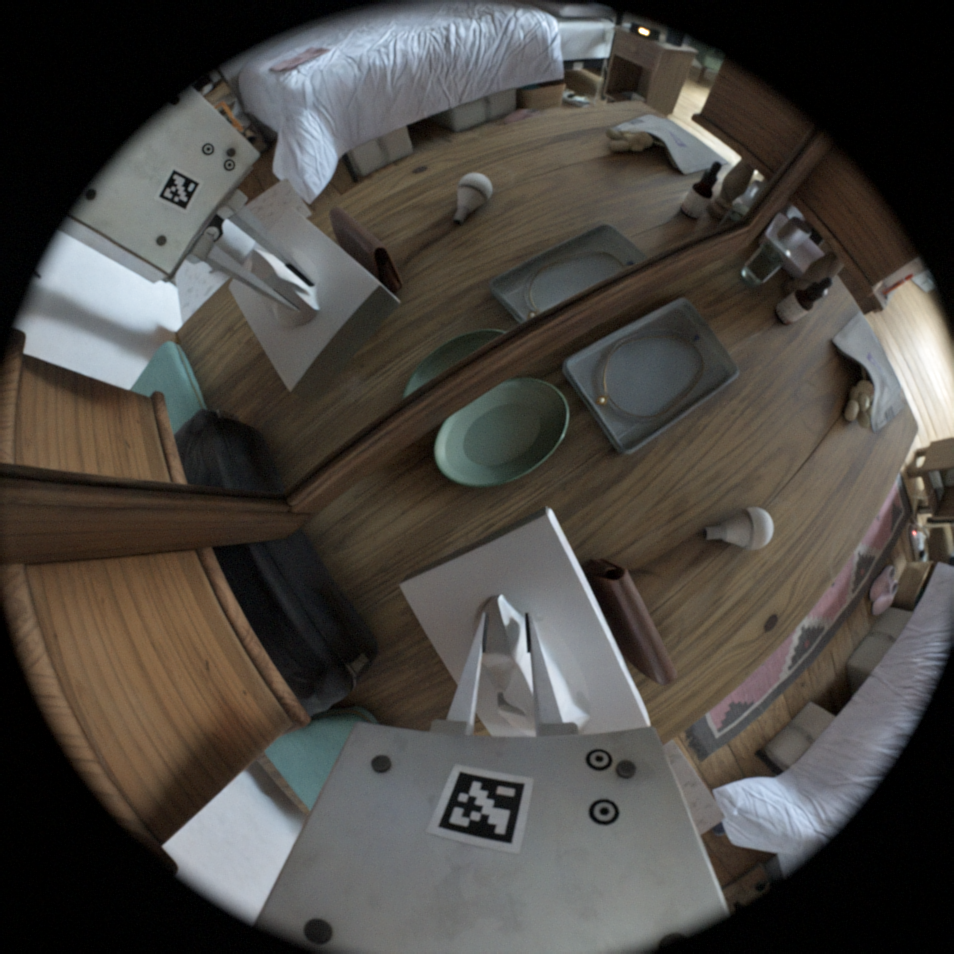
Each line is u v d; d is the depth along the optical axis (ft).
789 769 2.204
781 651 2.996
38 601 0.172
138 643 0.301
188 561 0.491
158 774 0.202
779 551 0.932
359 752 0.252
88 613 0.243
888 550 2.909
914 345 3.075
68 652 0.185
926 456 2.614
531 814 0.191
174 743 0.256
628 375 1.016
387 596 1.009
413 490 1.029
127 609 0.312
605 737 0.267
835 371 0.958
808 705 2.837
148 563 0.395
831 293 0.983
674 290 1.029
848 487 0.920
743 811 1.987
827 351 0.967
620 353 1.023
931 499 2.530
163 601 0.388
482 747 0.269
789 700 2.925
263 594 0.720
